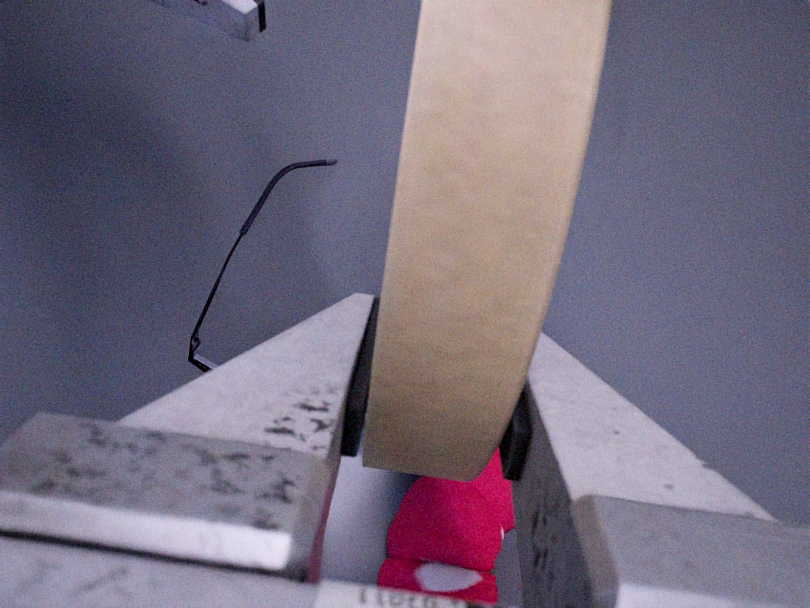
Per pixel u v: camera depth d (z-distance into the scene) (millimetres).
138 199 305
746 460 277
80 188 305
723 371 294
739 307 309
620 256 316
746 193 340
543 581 57
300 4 369
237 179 315
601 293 306
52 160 310
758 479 274
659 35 385
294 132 330
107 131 320
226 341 279
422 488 232
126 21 352
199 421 55
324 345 76
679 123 357
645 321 302
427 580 215
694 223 328
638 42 381
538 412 68
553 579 50
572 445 61
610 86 364
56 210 298
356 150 329
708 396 288
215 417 56
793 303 313
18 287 281
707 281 314
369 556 247
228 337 280
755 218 333
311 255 300
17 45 338
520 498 70
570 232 319
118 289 284
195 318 282
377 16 371
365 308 91
